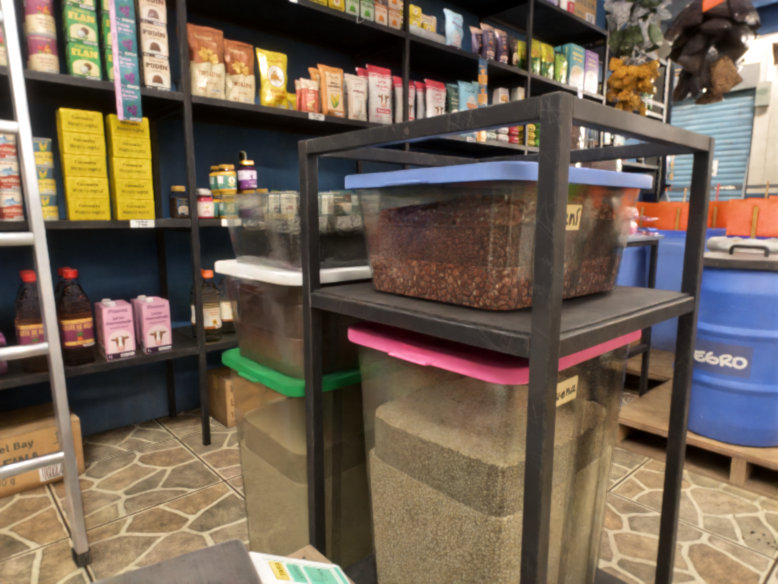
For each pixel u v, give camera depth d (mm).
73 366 1673
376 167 2928
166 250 2204
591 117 568
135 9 1712
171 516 1528
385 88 2408
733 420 1697
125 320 1759
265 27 2361
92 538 1425
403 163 1029
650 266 2304
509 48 3036
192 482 1721
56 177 1908
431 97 2631
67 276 1653
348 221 1172
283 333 1066
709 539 1421
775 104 6223
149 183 1760
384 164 2966
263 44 2389
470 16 3304
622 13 3138
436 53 2745
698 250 858
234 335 2098
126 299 2120
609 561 1331
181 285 2265
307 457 975
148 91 1706
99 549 1378
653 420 1927
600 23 4397
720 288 1681
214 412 2239
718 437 1737
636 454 1921
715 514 1539
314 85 2166
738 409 1685
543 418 577
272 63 2101
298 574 544
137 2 1688
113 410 2137
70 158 1597
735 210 2228
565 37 3805
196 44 1825
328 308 872
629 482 1722
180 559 504
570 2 3370
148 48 1709
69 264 1969
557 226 545
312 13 2195
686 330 885
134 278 2131
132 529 1465
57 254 1939
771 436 1679
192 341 2008
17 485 1646
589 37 3776
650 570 1298
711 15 2776
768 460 1616
